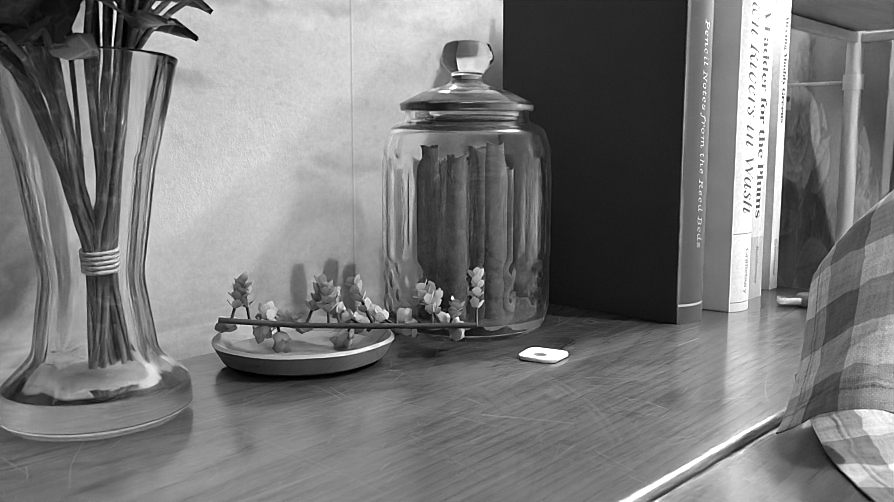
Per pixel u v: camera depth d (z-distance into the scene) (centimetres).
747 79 57.1
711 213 59.0
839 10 88.9
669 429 34.8
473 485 29.0
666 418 36.2
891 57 143.9
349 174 58.8
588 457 31.7
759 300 63.4
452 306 45.4
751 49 57.0
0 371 43.1
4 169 42.4
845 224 108.6
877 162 143.4
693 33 52.7
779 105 66.4
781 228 115.8
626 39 55.6
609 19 56.3
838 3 84.5
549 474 30.0
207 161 50.6
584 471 30.3
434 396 39.2
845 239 36.3
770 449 32.6
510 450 32.4
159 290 49.1
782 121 67.1
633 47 55.3
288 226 55.4
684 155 53.6
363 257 60.4
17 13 27.1
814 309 36.5
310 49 55.5
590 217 58.8
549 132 60.6
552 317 57.1
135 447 32.7
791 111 114.8
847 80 106.6
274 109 53.8
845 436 32.8
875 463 30.8
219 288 52.0
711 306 59.6
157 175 48.4
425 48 63.2
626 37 55.6
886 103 144.2
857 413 34.0
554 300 61.6
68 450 32.4
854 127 107.0
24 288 43.6
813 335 35.7
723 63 57.5
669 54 53.5
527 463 31.0
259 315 44.8
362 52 58.7
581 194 59.1
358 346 46.7
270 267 54.6
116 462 31.2
